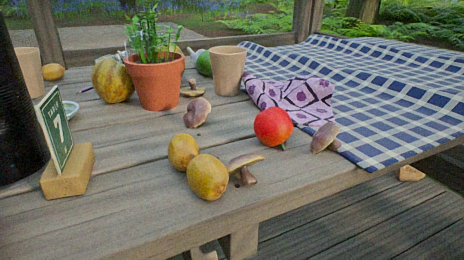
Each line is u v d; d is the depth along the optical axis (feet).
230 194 1.091
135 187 1.128
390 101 1.915
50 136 0.976
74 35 19.311
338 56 3.124
